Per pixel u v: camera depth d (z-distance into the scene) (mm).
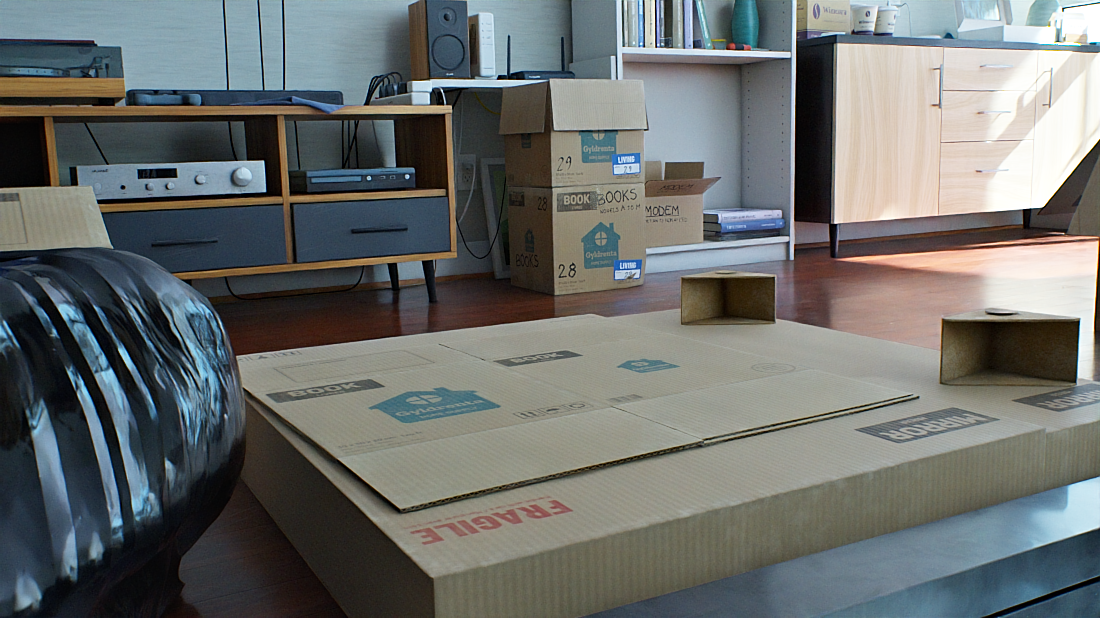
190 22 2788
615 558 756
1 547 654
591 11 3216
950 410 1065
